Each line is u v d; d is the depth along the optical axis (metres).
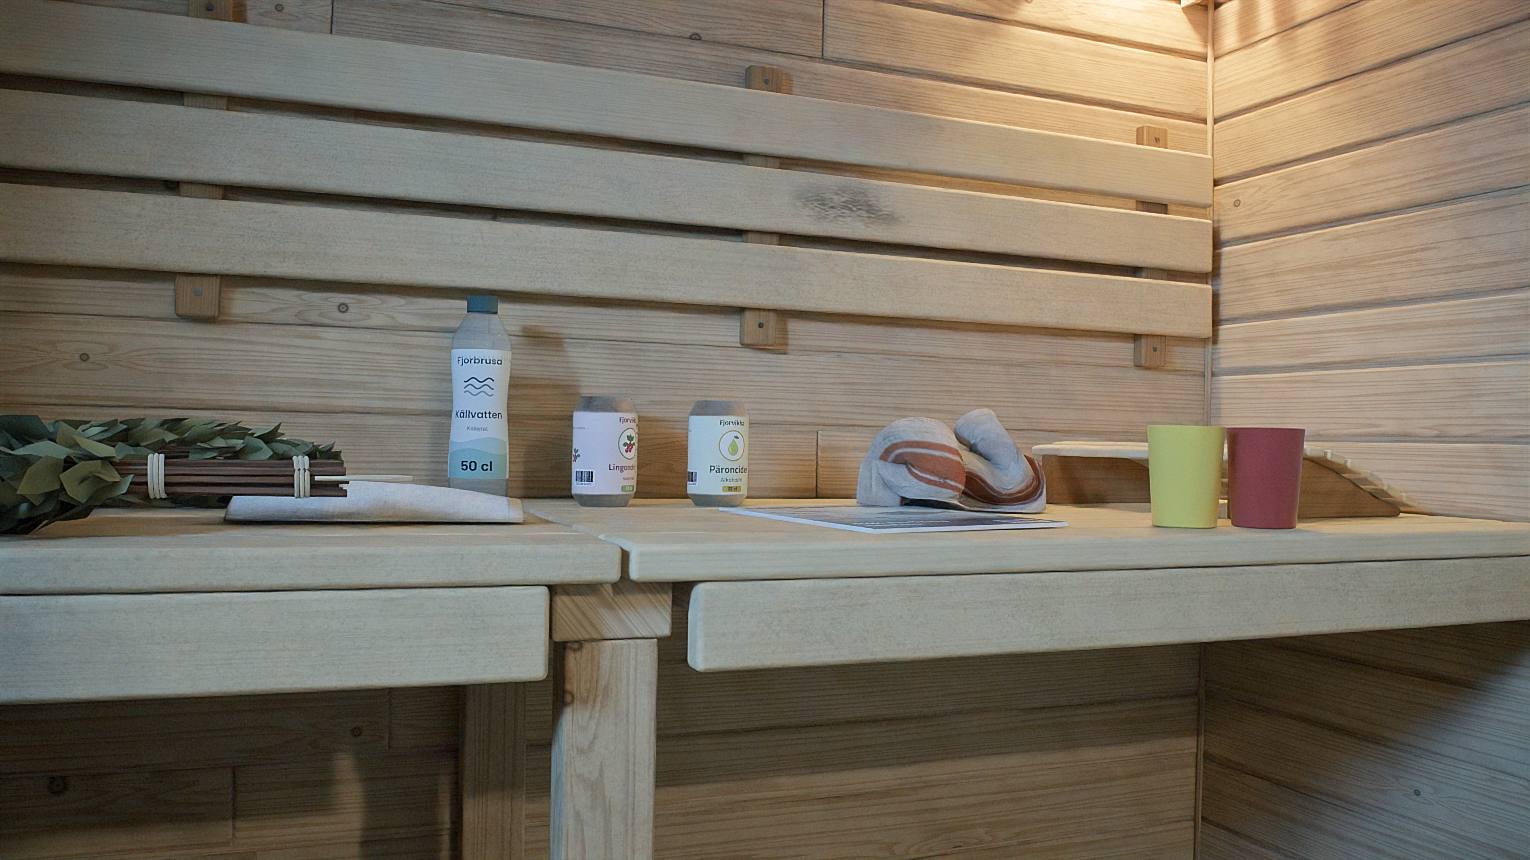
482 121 1.326
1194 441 1.084
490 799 1.311
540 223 1.387
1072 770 1.669
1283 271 1.624
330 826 1.296
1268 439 1.096
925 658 0.914
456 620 0.781
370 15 1.316
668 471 1.443
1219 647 1.718
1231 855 1.680
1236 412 1.701
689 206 1.410
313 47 1.253
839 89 1.531
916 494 1.234
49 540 0.739
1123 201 1.699
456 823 1.347
